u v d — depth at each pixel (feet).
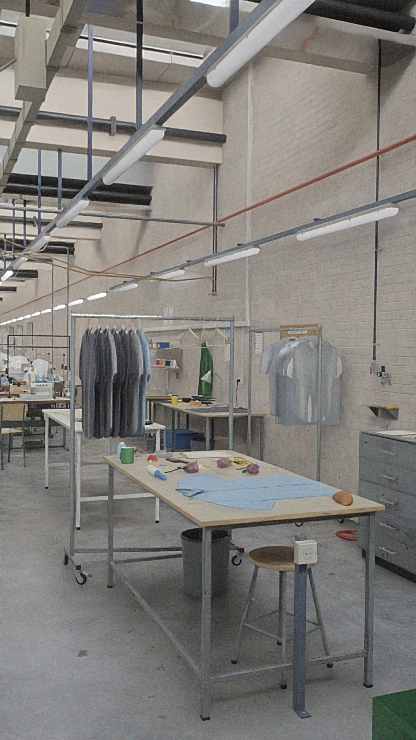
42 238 31.686
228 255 27.970
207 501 10.579
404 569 15.647
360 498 10.937
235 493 11.146
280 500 10.733
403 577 15.682
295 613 9.859
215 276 30.499
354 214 19.617
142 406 15.675
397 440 17.392
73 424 15.495
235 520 9.568
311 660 10.224
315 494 11.148
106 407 15.665
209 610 9.576
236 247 27.408
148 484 11.858
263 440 25.861
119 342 15.239
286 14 9.855
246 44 10.986
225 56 11.721
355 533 19.304
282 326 24.884
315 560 9.692
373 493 16.526
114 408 15.589
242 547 16.362
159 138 15.808
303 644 9.833
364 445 16.871
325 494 11.161
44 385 33.810
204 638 9.561
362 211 19.263
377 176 19.341
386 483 16.050
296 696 9.833
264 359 21.383
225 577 14.497
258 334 26.836
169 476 12.605
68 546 16.289
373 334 19.499
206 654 9.580
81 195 23.546
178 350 35.024
